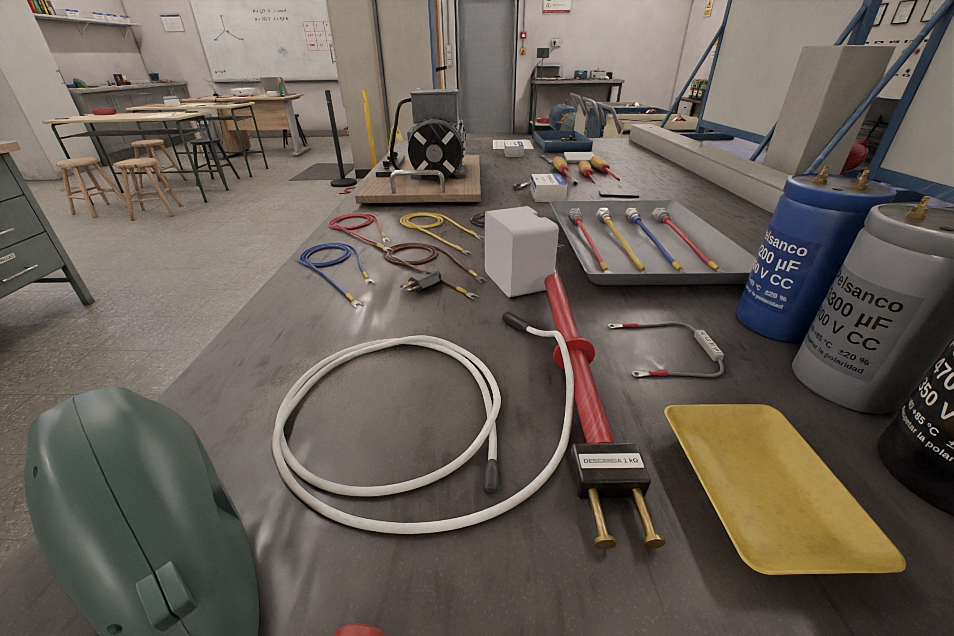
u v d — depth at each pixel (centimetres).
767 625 23.3
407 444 34.9
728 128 140.7
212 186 443.9
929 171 77.9
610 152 141.9
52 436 21.5
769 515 28.7
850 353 35.8
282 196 406.2
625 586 25.3
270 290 58.8
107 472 21.0
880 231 32.3
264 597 24.9
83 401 23.3
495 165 126.3
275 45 655.2
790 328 45.4
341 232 78.3
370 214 86.1
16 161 472.3
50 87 472.5
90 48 574.9
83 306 225.4
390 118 428.8
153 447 22.8
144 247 297.6
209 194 416.6
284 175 482.1
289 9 630.0
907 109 81.7
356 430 36.3
